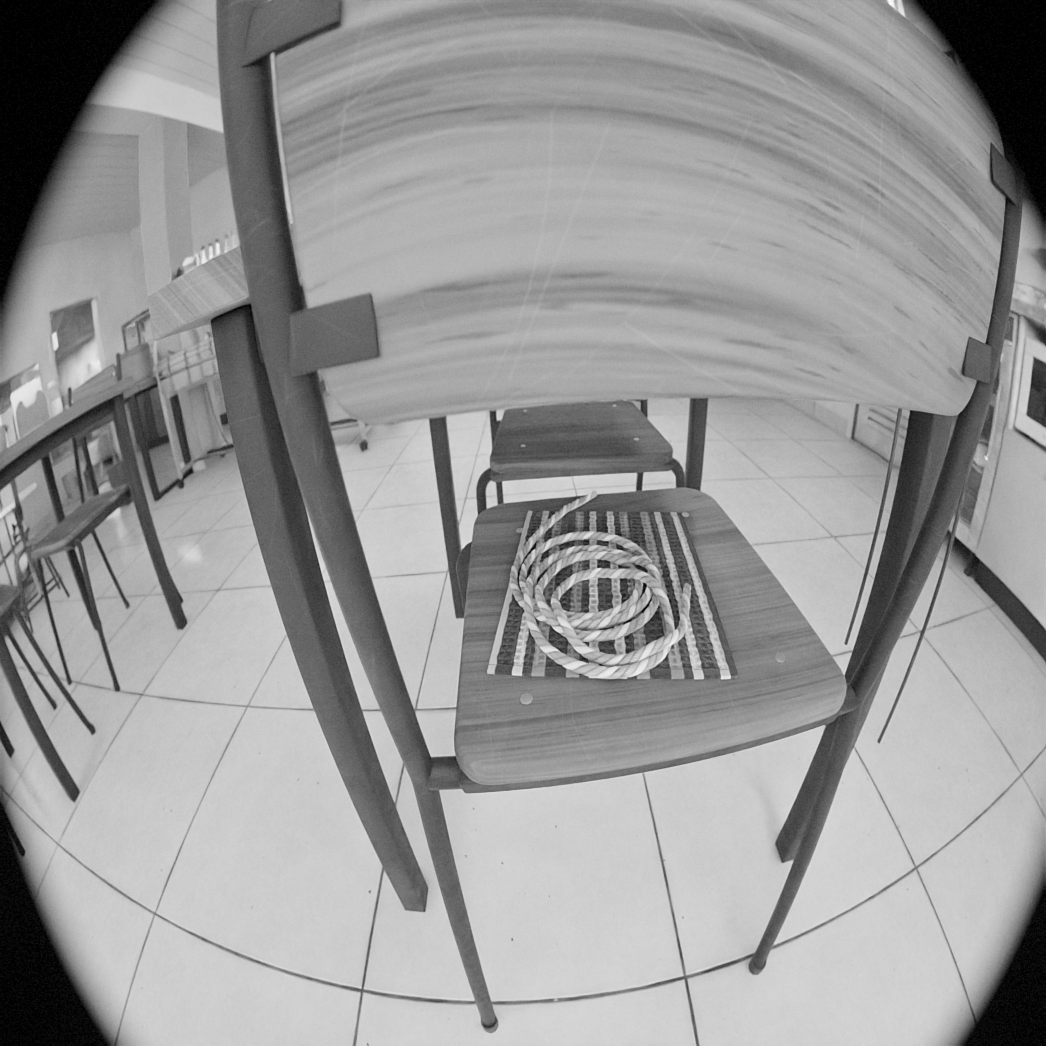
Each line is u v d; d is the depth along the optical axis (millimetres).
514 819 724
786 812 660
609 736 295
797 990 424
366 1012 459
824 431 2475
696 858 631
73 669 984
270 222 117
